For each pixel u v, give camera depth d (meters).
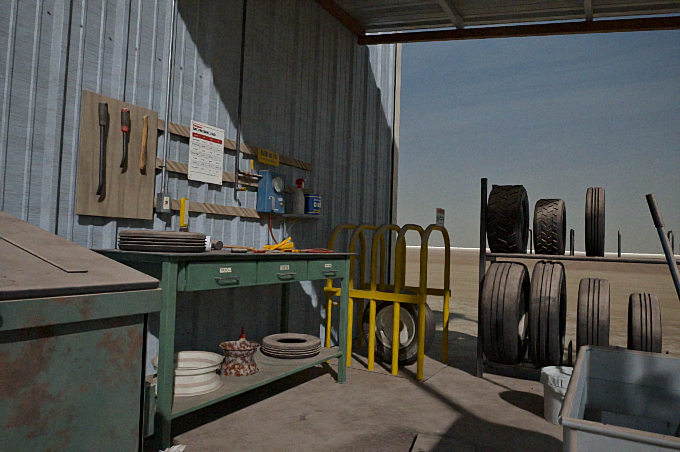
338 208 4.336
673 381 1.640
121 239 2.079
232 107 3.113
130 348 0.934
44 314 0.761
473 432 2.394
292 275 2.657
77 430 0.839
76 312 0.808
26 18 1.995
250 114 3.261
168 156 2.627
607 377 1.746
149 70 2.545
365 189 4.808
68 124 2.164
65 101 2.150
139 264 2.150
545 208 3.276
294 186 3.668
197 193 2.856
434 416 2.606
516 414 2.674
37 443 0.779
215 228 2.990
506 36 3.846
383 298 3.472
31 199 2.027
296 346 2.913
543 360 3.138
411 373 3.456
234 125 3.131
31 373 0.771
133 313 0.906
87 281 0.832
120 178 2.343
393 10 4.095
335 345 4.316
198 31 2.838
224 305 3.066
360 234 4.195
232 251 2.289
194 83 2.820
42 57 2.057
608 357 1.748
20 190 1.987
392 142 5.376
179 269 2.010
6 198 1.940
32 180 2.029
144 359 0.963
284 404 2.719
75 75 2.189
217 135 2.938
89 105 2.196
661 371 1.660
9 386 0.741
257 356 2.959
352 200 4.558
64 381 0.819
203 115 2.878
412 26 4.344
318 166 4.033
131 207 2.399
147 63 2.534
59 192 2.132
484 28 3.918
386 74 5.225
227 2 3.057
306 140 3.866
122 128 2.309
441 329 5.392
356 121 4.624
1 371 0.731
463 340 4.791
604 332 2.913
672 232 2.932
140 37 2.488
